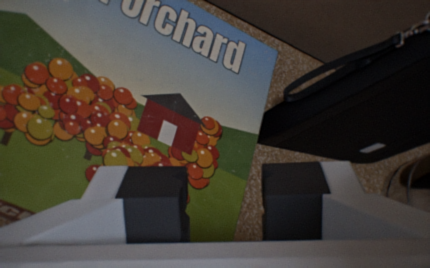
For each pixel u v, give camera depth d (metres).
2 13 0.477
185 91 0.535
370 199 0.092
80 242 0.089
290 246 0.061
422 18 0.641
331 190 0.096
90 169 0.475
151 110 0.514
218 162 0.530
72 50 0.496
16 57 0.472
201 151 0.526
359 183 0.098
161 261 0.058
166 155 0.509
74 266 0.057
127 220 0.097
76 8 0.508
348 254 0.058
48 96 0.475
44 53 0.484
